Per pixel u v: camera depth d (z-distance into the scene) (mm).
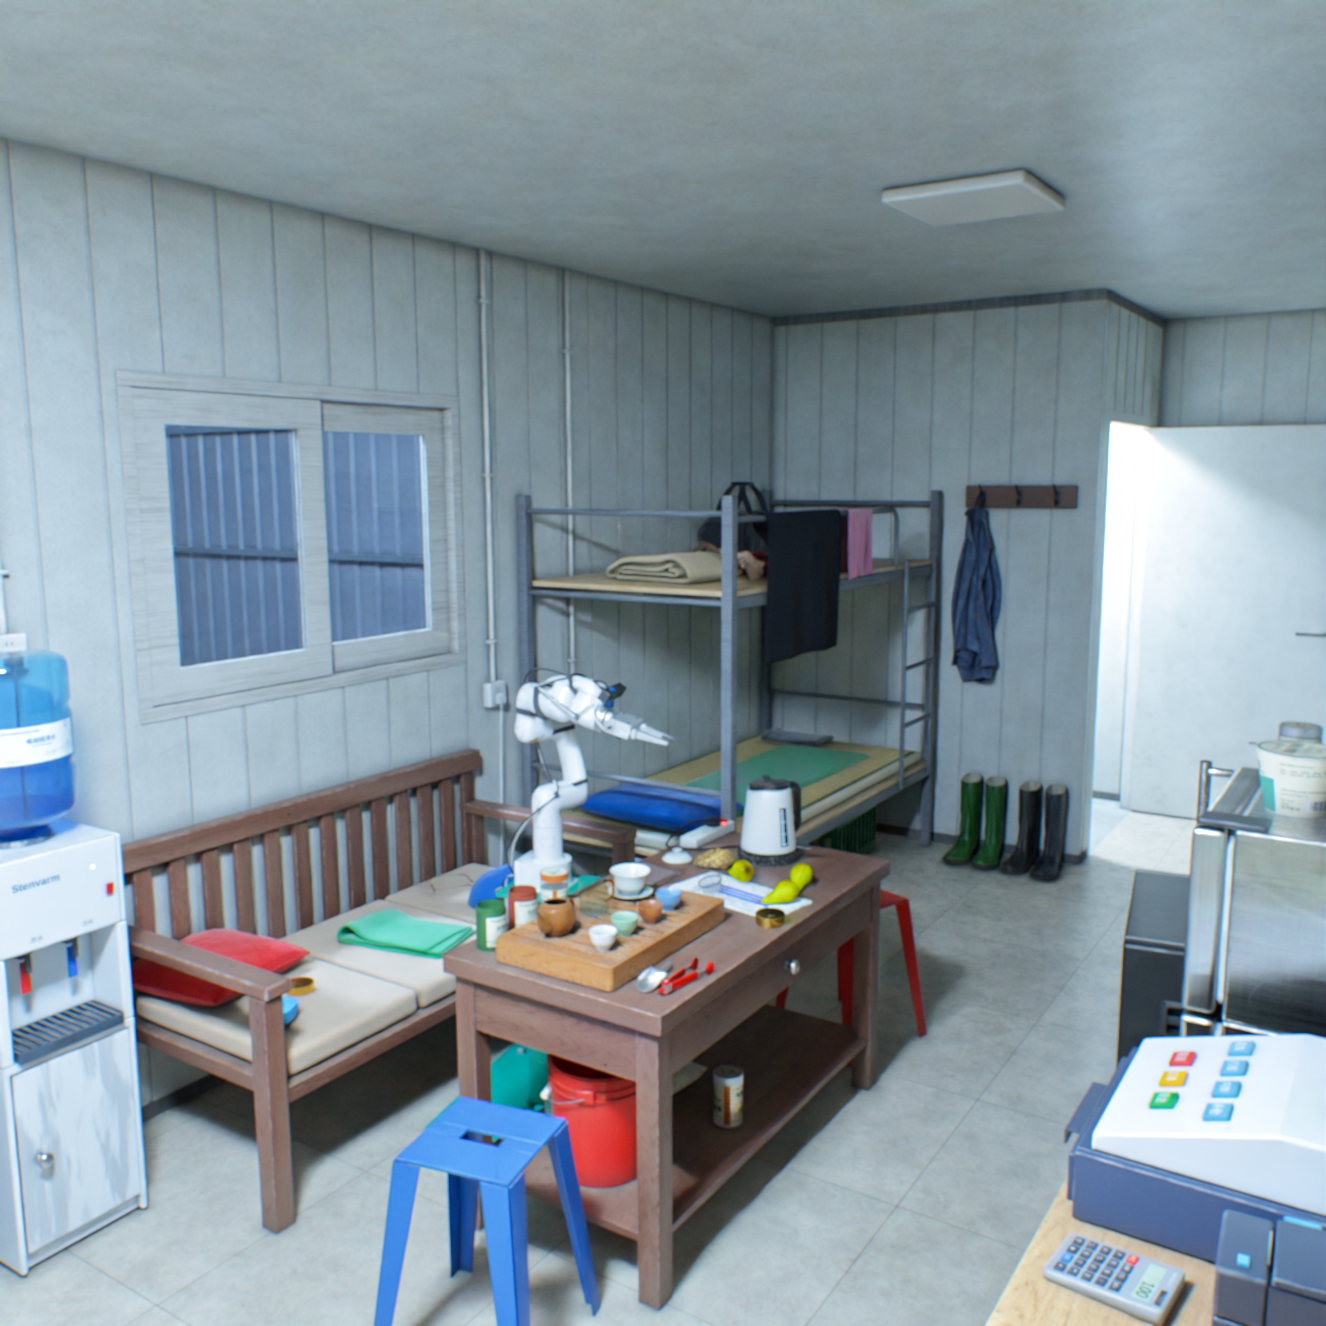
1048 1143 3184
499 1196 2244
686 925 2774
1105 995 4093
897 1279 2646
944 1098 3418
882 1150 3155
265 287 3434
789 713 6196
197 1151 3166
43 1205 2681
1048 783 5499
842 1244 2768
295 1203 2936
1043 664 5442
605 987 2529
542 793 3245
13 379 2857
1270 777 1977
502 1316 2251
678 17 2084
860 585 4843
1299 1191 1467
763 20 2099
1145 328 5758
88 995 2863
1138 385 5728
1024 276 4778
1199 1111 1587
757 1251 2745
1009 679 5537
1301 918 1857
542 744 4675
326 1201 2943
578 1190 2496
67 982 2815
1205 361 6026
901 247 4167
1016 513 5421
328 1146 3186
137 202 3085
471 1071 2767
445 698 4195
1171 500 6040
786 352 5948
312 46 2214
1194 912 1943
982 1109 3357
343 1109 3374
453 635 4228
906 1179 3024
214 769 3417
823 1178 3030
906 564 5199
